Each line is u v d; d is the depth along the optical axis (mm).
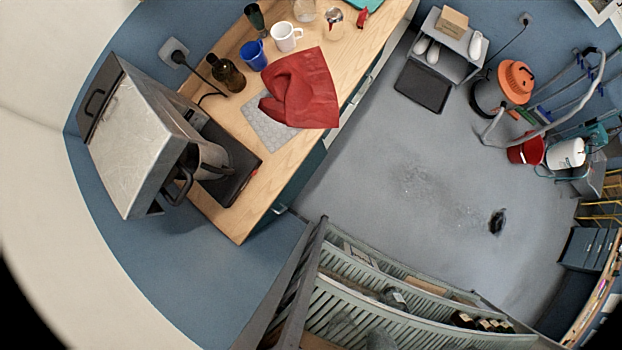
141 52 468
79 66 296
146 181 255
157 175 276
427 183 1405
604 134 657
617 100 533
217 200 581
